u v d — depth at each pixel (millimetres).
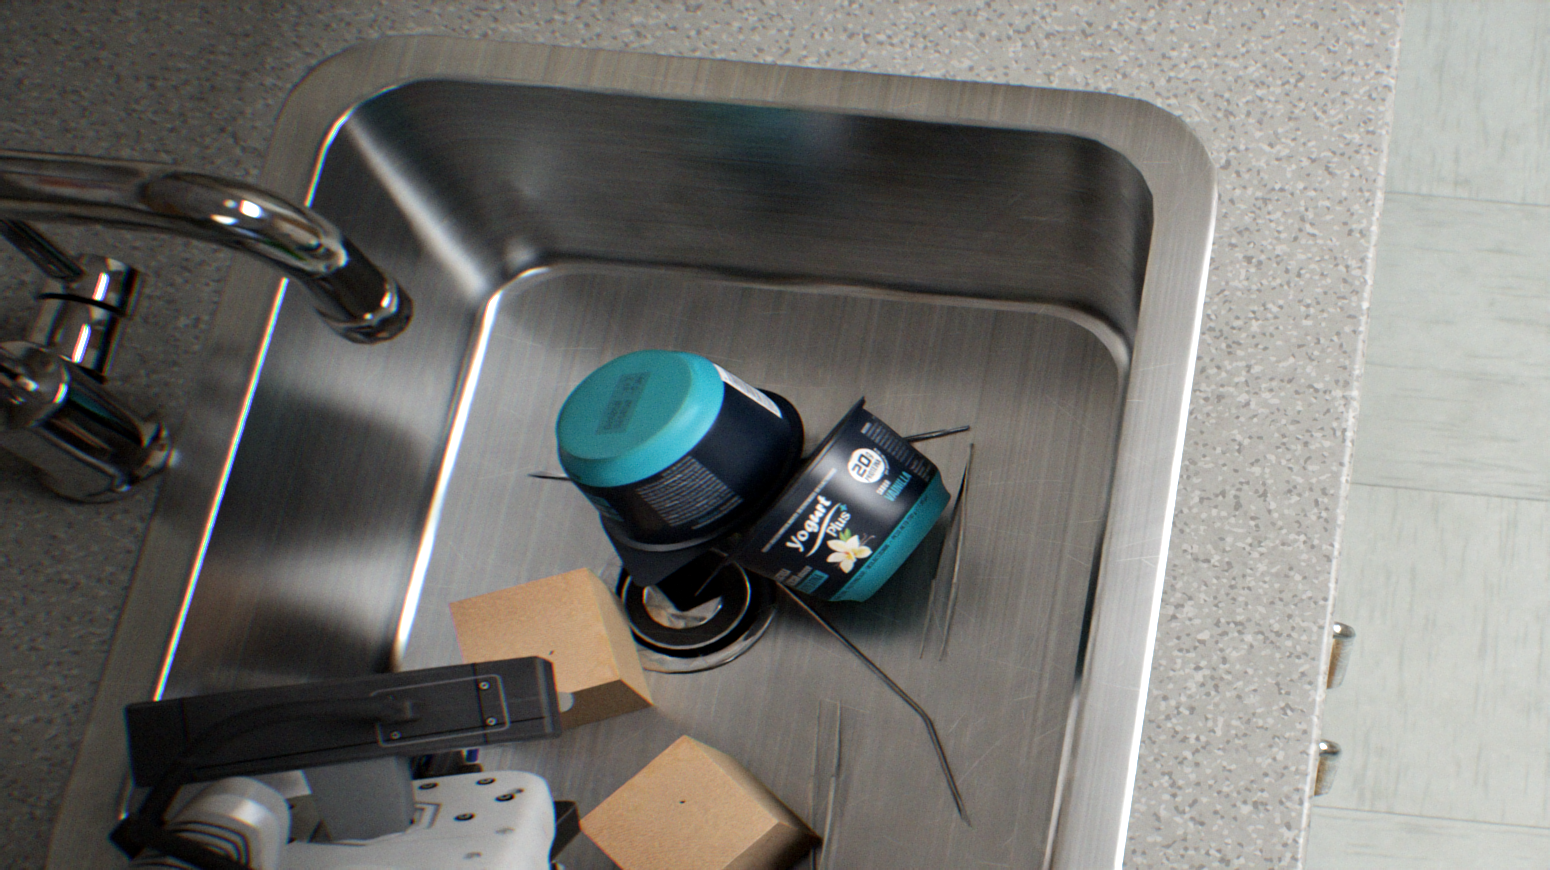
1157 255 894
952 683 1008
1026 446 1048
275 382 890
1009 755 996
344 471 953
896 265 1050
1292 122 918
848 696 1006
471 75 922
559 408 1054
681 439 954
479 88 926
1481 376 1858
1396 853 1719
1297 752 825
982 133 921
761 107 918
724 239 1041
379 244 964
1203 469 864
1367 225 901
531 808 740
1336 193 906
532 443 1048
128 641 837
